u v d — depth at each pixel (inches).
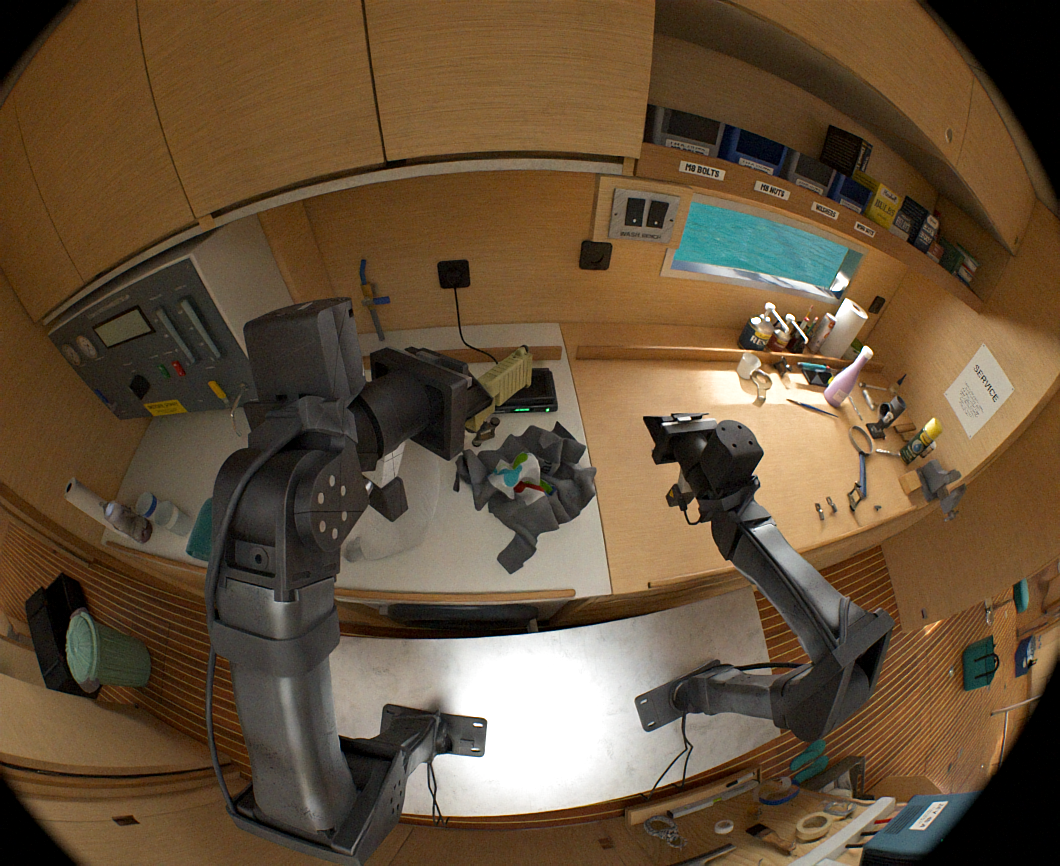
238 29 5.81
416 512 24.07
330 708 5.84
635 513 26.24
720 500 14.91
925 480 23.63
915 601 35.29
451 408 10.46
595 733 17.85
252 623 5.05
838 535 22.79
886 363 34.85
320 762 4.80
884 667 33.45
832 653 6.32
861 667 6.80
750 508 14.18
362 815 4.92
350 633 50.73
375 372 12.01
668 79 17.91
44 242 9.05
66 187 7.32
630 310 39.20
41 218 7.47
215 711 38.26
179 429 32.99
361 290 36.02
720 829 17.65
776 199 14.17
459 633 51.26
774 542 12.14
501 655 21.71
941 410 23.91
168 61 5.37
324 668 6.03
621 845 22.27
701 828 20.42
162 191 11.36
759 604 49.45
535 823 31.16
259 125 10.48
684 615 22.39
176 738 29.59
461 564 24.43
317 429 6.54
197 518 24.61
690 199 14.94
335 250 31.64
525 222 30.63
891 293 30.56
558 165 14.58
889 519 21.87
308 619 5.66
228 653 4.90
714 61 15.33
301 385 7.21
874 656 6.35
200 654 44.62
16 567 40.77
